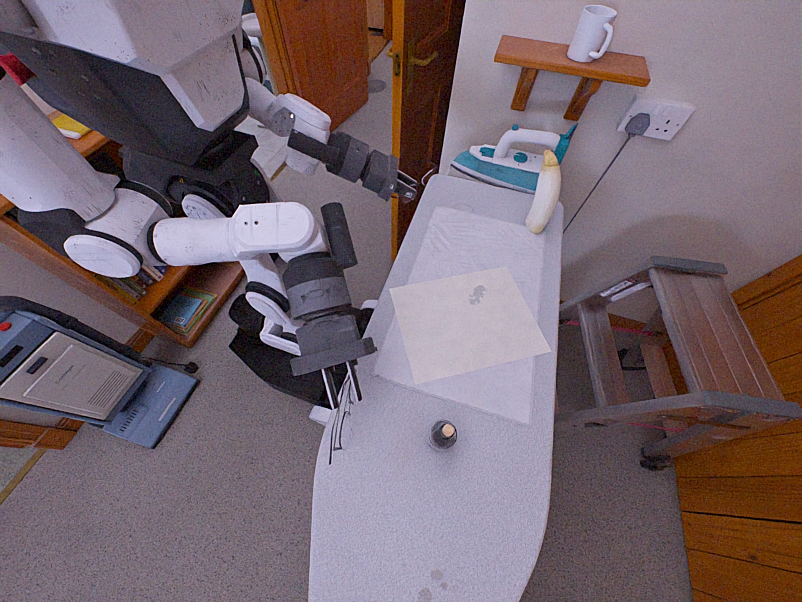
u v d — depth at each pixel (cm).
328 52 210.6
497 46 82.2
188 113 42.9
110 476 120.5
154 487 119.0
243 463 124.2
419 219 76.9
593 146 95.0
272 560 108.6
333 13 199.8
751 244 104.8
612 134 90.8
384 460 48.5
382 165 67.5
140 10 32.5
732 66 71.8
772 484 92.7
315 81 211.9
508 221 77.4
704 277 85.7
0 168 31.4
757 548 91.8
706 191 95.5
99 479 119.9
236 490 119.3
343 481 46.9
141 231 42.4
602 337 99.7
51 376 89.3
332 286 42.0
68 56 33.8
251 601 102.9
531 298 65.3
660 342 122.4
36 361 85.1
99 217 39.7
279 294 87.9
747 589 91.4
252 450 126.7
